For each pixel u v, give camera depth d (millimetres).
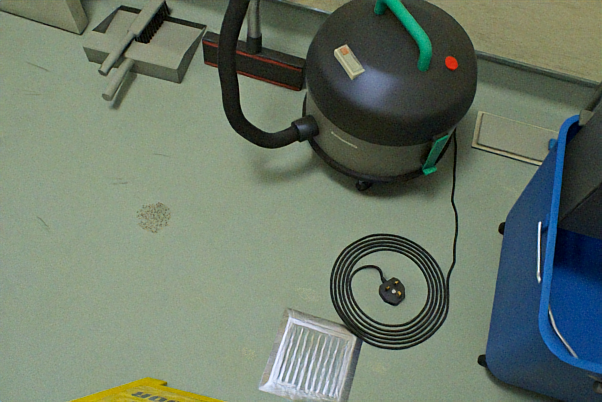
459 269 1178
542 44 1231
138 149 1266
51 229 1170
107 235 1170
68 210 1191
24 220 1175
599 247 1144
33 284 1116
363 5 1051
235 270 1151
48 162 1240
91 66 1363
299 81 1334
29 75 1342
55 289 1114
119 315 1097
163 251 1161
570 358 744
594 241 1150
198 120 1310
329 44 1018
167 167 1250
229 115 998
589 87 1295
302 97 1355
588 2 1109
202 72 1373
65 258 1143
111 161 1249
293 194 1236
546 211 890
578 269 1120
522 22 1196
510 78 1343
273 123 1317
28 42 1386
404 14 955
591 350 1048
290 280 1148
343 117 1007
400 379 1071
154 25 1395
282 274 1152
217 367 1063
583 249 1140
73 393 1029
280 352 1081
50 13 1360
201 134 1293
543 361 809
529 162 1300
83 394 1029
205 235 1182
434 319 1123
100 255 1150
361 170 1135
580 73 1271
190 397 931
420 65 965
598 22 1141
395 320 1122
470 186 1269
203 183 1237
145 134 1285
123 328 1086
